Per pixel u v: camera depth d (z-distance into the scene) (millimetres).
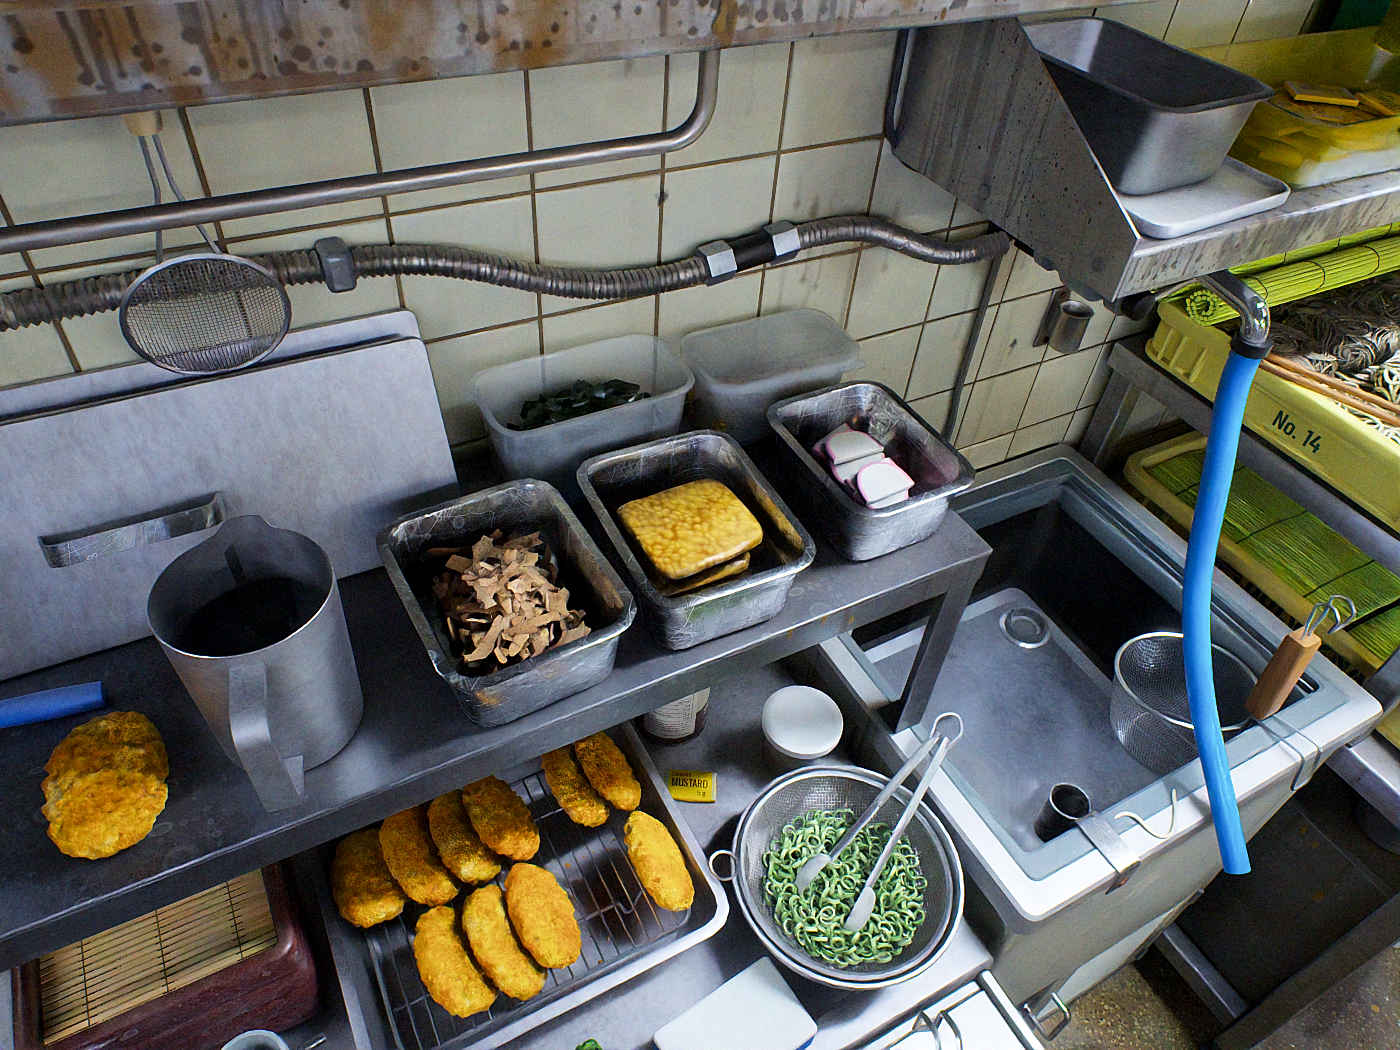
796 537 645
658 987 777
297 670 502
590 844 856
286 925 673
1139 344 1122
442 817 773
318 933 788
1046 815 859
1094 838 820
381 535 615
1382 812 1006
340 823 560
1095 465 1225
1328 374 1020
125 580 603
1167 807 852
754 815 816
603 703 614
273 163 566
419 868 747
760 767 930
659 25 313
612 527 635
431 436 664
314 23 265
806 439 780
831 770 856
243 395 600
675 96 663
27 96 245
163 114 523
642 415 707
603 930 802
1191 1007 1412
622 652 642
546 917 724
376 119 579
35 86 244
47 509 570
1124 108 636
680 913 816
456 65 290
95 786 520
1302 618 1065
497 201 650
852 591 697
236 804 545
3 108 244
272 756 474
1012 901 780
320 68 273
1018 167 670
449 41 285
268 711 510
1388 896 1069
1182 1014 1404
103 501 583
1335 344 1046
